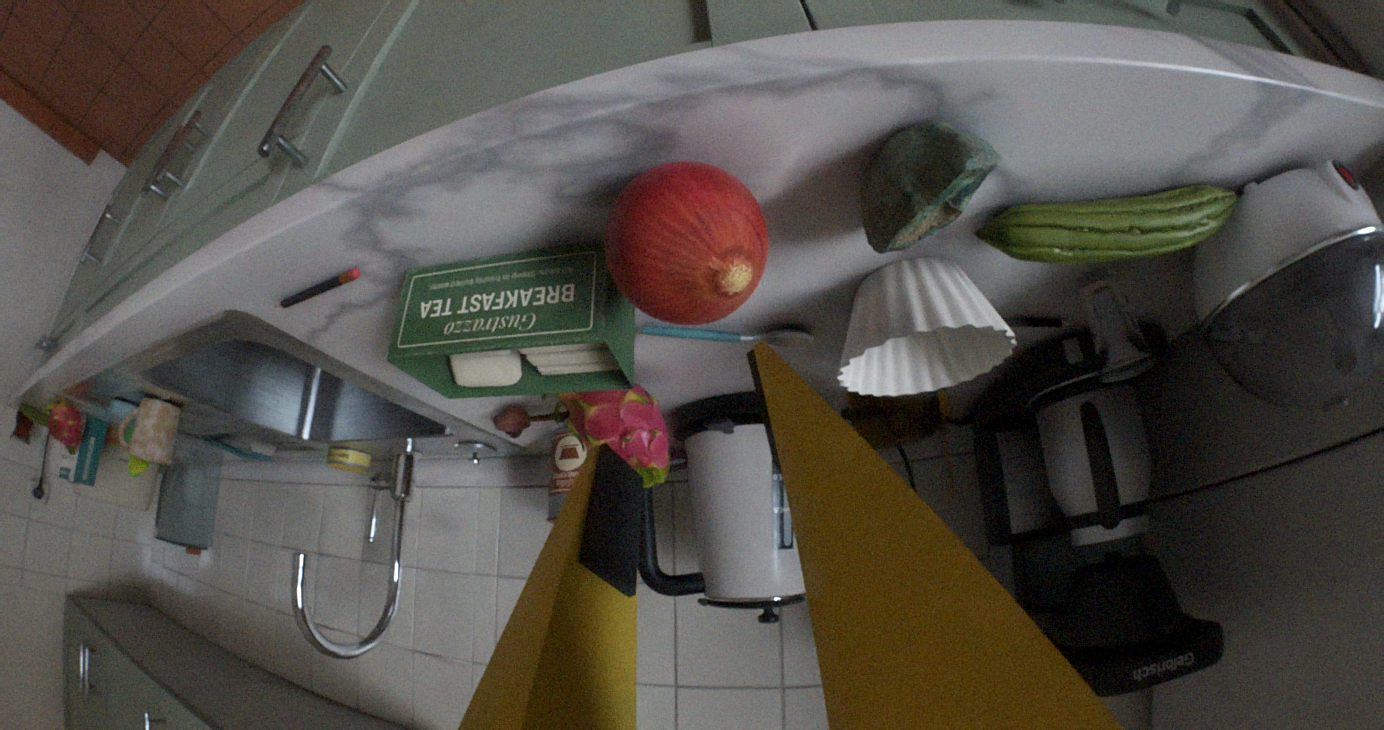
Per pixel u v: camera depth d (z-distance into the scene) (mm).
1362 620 120
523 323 254
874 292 284
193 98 760
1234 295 175
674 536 707
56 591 705
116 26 617
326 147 321
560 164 211
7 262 652
